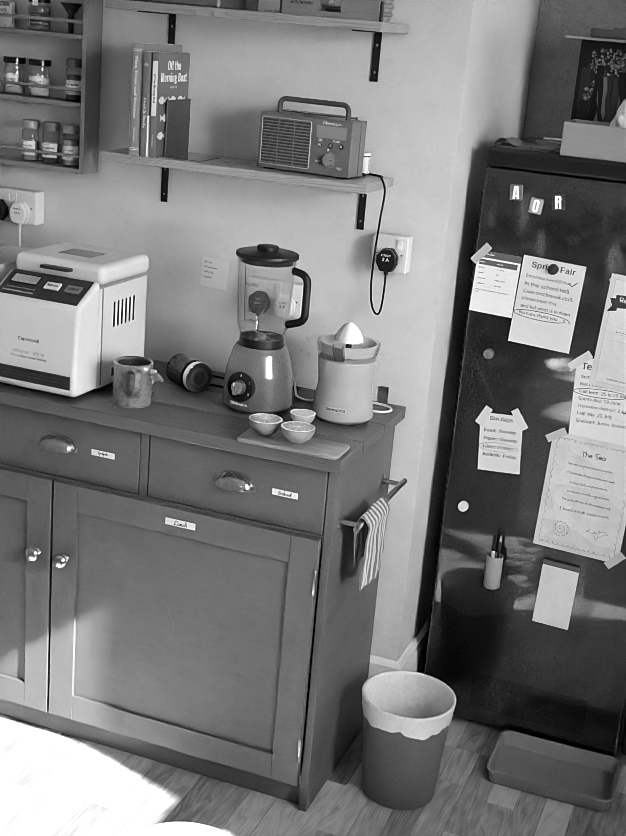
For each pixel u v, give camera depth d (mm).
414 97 2842
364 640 3132
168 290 3193
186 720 2953
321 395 2844
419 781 2925
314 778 2929
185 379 2971
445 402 3202
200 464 2775
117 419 2789
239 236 3084
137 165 3135
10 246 3184
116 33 3065
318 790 2982
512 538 3135
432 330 2967
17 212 3217
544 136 3470
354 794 2995
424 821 2916
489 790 3058
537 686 3213
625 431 2963
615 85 3003
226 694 2893
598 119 3035
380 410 2989
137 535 2870
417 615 3353
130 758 3061
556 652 3170
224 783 2994
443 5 2767
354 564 2769
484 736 3292
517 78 3301
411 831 2875
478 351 3044
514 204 2922
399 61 2834
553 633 3160
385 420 2916
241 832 2820
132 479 2849
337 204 2972
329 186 2757
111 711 3017
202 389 3006
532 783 3037
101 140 3153
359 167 2829
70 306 2798
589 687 3162
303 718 2832
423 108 2841
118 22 3056
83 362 2846
